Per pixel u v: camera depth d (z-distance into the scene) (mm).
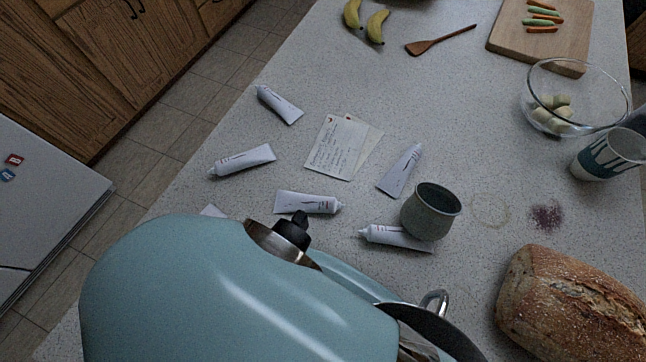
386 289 427
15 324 1214
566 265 392
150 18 1481
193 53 1839
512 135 602
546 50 702
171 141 1678
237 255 147
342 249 481
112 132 1524
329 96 647
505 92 662
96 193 1358
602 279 374
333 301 145
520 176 554
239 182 539
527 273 406
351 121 606
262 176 546
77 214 1309
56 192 1185
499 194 535
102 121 1453
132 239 152
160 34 1572
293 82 667
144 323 120
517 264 430
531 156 577
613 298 356
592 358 341
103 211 1463
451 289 453
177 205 515
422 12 806
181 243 144
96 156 1586
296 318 128
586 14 776
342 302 147
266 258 154
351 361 120
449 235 495
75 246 1376
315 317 131
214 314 122
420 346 141
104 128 1478
